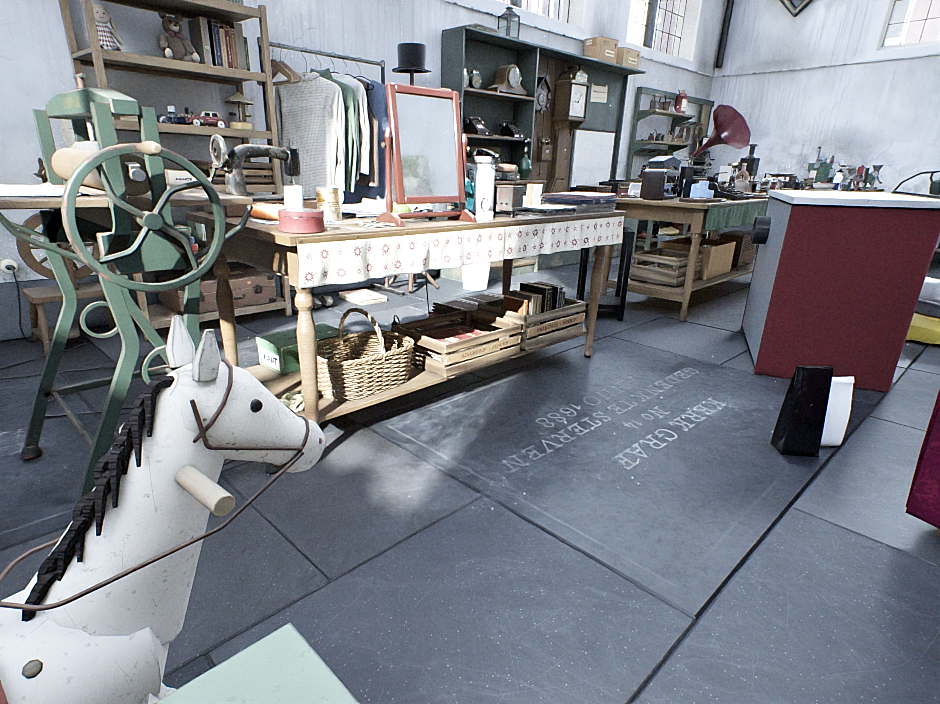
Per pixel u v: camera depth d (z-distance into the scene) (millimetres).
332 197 1910
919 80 6219
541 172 5506
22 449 1846
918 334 3362
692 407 2396
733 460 1973
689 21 7043
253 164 3200
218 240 1439
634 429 2178
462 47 4205
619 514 1645
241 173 1985
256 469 1823
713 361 2975
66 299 1813
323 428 2108
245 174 3183
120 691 548
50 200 1264
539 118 5285
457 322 2651
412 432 2096
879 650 1225
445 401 2375
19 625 513
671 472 1881
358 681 1103
